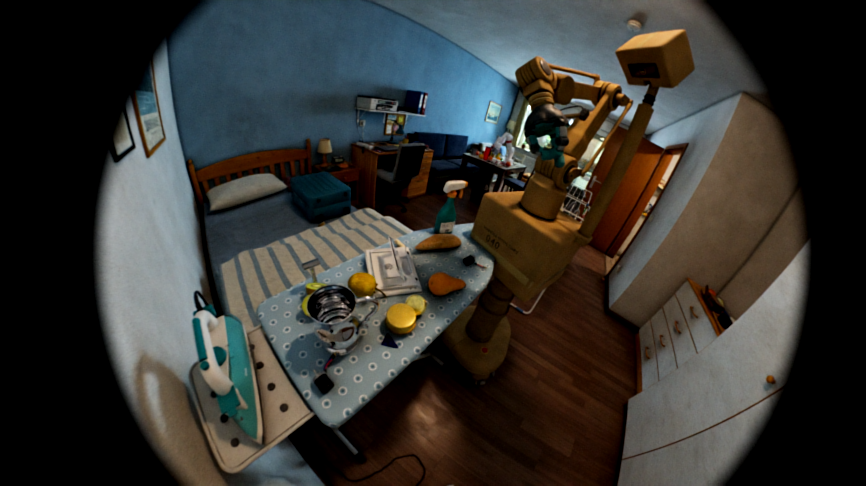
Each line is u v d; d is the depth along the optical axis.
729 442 0.345
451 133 3.949
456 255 0.794
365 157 2.399
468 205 3.480
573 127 0.630
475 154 3.302
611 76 1.909
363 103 2.112
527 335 1.652
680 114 1.750
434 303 0.591
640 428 0.886
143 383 0.138
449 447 0.915
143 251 0.277
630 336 1.852
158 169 0.471
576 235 0.705
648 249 1.767
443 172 3.393
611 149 2.702
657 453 0.645
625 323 1.976
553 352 1.556
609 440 0.997
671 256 1.508
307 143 1.957
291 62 1.367
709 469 0.347
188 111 0.900
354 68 1.892
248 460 0.201
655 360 1.311
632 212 2.856
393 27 1.866
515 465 0.871
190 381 0.244
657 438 0.716
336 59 1.678
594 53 1.561
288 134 1.772
